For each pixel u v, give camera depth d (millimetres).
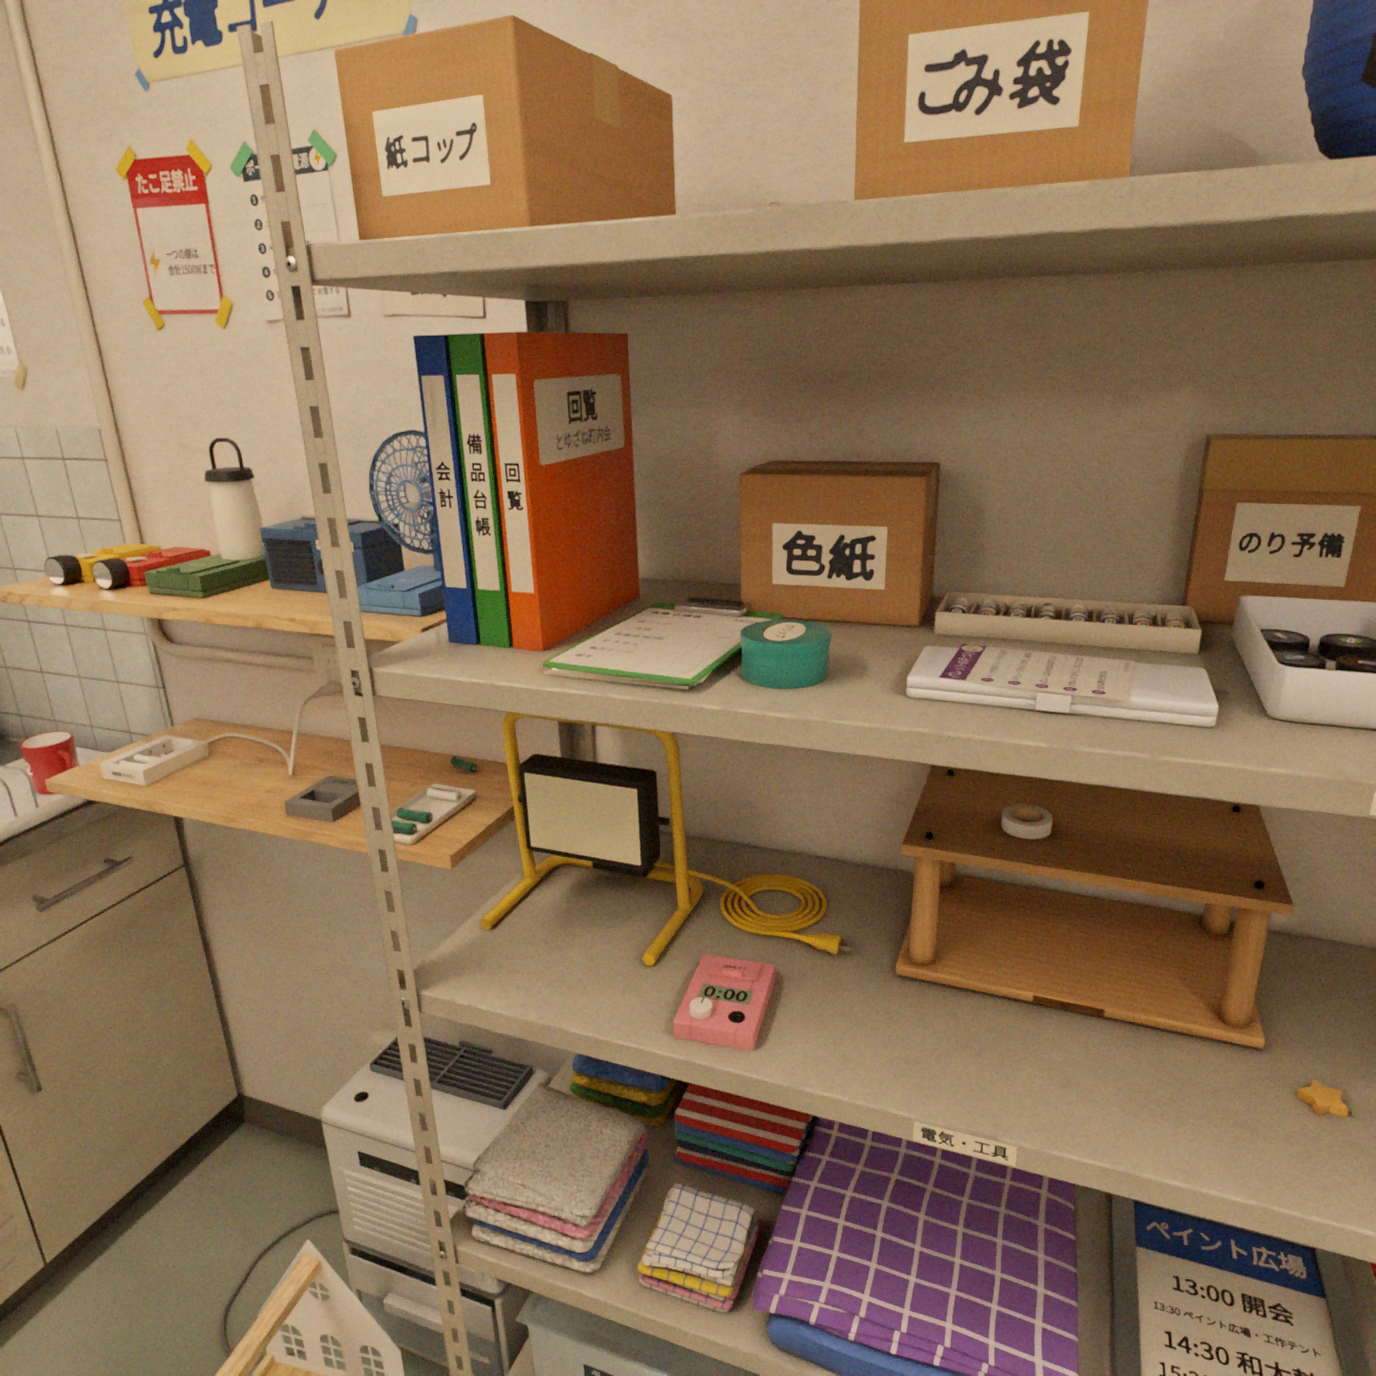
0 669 1875
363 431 1394
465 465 944
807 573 1049
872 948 1124
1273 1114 870
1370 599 951
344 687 958
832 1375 1036
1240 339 972
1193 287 972
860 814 1300
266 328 1398
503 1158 1201
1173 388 1007
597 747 1423
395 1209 1467
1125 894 1201
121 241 1443
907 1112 883
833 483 1008
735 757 1342
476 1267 1194
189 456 1530
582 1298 1138
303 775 1465
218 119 1317
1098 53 611
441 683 917
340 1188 1505
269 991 1900
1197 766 688
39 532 1708
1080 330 1021
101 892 1678
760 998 1012
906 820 1277
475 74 754
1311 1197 786
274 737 1616
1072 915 1150
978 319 1053
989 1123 868
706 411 1198
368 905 1715
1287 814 1101
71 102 1396
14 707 1897
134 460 1576
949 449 1107
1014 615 1007
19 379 1609
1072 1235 1131
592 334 1013
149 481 1579
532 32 751
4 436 1662
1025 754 731
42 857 1573
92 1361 1586
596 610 1084
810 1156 1240
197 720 1703
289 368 1406
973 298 1048
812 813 1326
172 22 1293
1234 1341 1055
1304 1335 1060
